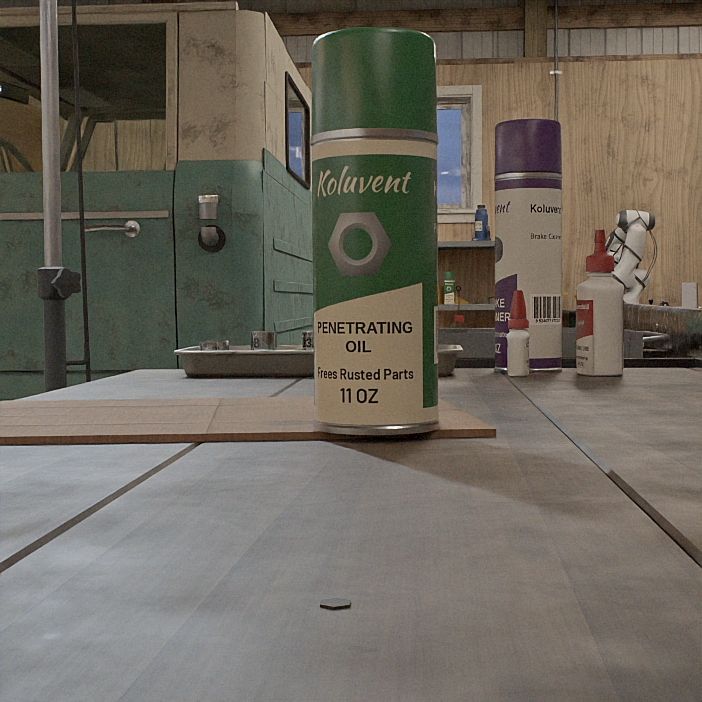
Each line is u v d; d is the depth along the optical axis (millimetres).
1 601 267
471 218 7177
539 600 264
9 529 352
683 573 289
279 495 409
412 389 557
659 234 7110
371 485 429
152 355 3269
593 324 1010
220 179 3222
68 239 3252
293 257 4005
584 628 241
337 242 555
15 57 3846
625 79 7084
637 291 6325
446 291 6816
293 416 647
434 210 569
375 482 436
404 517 366
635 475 448
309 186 4486
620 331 1011
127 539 335
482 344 3054
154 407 709
